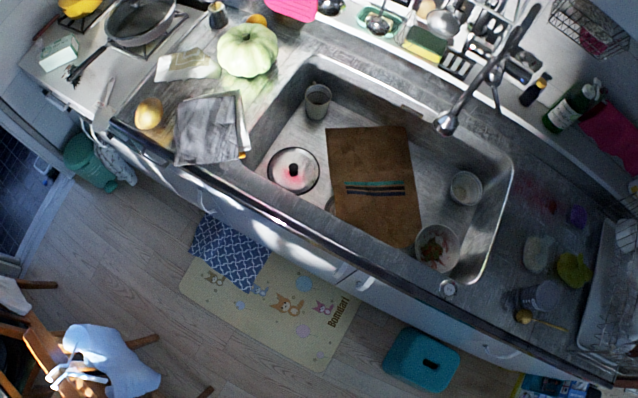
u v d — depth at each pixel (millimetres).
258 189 809
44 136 1278
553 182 874
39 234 1528
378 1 844
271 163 1031
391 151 1076
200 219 1632
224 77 899
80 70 806
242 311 1506
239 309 1507
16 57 908
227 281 1541
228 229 1602
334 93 1070
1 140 1684
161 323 1467
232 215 1156
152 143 822
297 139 1064
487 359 1291
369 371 1468
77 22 986
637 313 612
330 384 1440
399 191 1033
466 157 1001
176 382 1388
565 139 799
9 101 980
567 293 775
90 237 1558
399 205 1020
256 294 1532
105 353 781
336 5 694
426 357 1334
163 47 951
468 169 1045
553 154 839
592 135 732
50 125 1287
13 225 1528
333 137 1073
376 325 1535
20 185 1605
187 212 1638
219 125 838
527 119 804
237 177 814
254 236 1328
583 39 520
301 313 1520
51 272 1479
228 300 1516
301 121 1084
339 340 1493
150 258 1556
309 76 1021
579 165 793
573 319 753
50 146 1354
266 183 814
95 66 923
